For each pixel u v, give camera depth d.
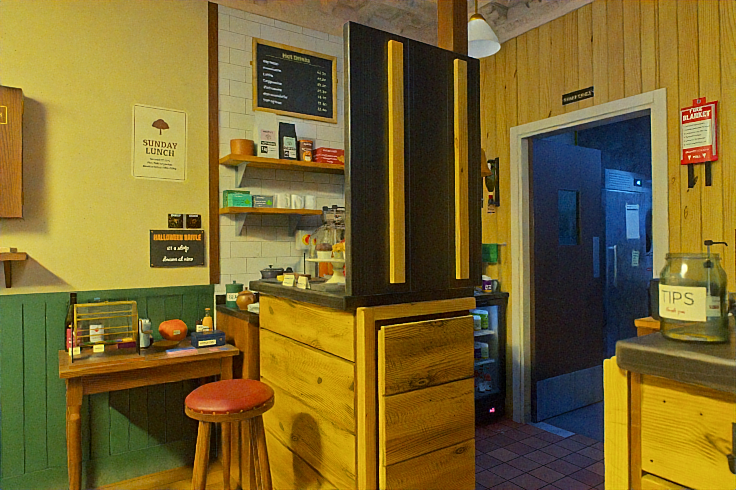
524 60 3.333
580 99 2.976
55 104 2.429
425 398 1.681
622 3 2.757
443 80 1.792
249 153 2.813
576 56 3.001
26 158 2.360
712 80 2.378
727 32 2.321
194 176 2.810
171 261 2.722
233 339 2.586
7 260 2.202
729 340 0.812
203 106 2.843
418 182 1.719
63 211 2.445
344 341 1.689
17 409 2.329
